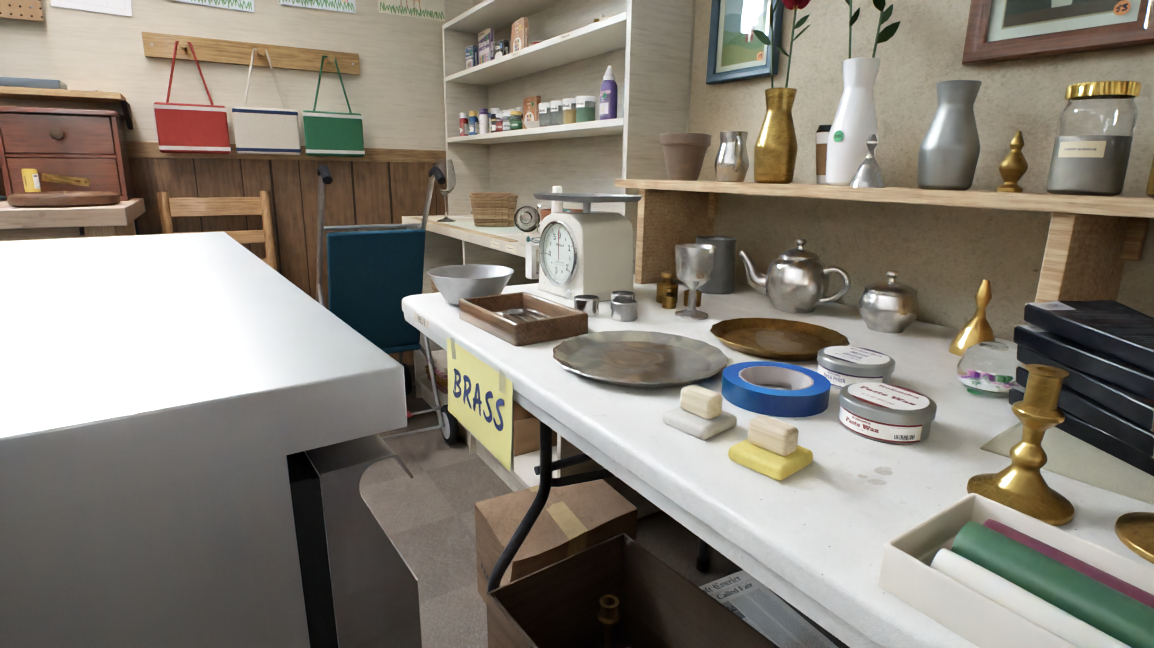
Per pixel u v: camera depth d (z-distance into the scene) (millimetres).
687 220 1383
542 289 1245
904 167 1064
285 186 2308
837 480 489
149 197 2078
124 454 266
